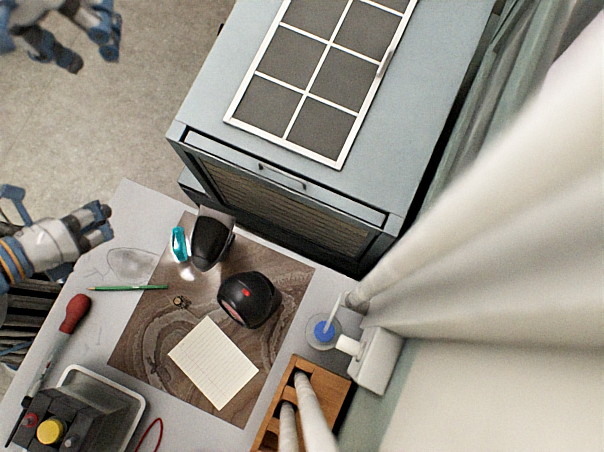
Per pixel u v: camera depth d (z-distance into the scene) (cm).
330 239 122.4
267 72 95.4
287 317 98.2
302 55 96.1
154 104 193.1
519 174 14.9
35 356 96.9
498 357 32.5
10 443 93.8
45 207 185.2
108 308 98.7
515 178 15.3
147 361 96.6
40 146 189.8
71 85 194.7
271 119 93.6
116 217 102.3
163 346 97.2
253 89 94.7
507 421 27.4
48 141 190.2
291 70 95.5
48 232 62.4
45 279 125.6
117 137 190.5
